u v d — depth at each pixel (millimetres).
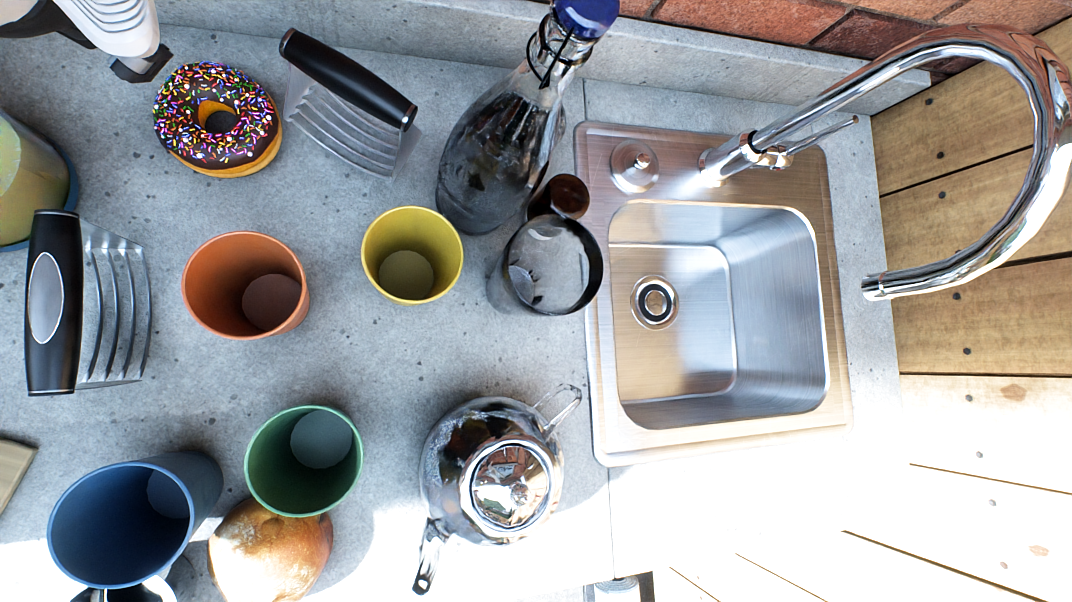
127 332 455
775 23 579
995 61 359
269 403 485
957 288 713
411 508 516
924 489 763
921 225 757
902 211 784
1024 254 638
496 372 556
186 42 492
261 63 512
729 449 635
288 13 482
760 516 644
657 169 636
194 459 421
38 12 236
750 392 805
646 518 595
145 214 468
